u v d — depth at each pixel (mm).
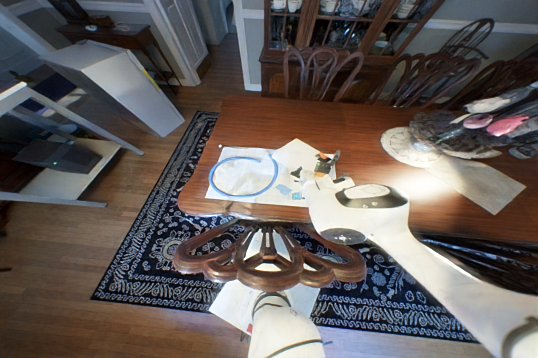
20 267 1104
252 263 369
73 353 896
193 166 1556
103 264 1121
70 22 1503
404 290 1070
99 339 927
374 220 224
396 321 987
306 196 350
